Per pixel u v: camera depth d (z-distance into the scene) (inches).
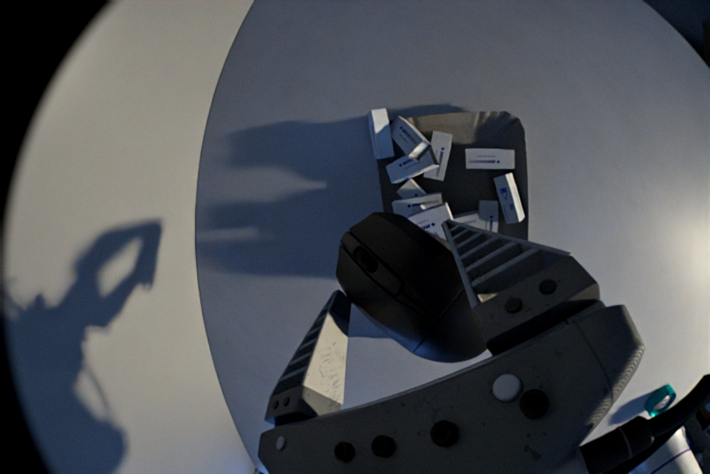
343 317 5.19
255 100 8.27
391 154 8.06
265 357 15.21
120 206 5.50
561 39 5.68
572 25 5.15
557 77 6.61
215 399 18.35
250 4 5.31
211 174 10.07
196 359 14.78
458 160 8.78
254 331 14.27
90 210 3.69
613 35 4.72
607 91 6.29
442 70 7.29
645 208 8.04
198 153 9.38
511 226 9.48
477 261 3.08
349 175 9.55
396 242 4.84
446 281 4.44
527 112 7.55
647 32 3.76
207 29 4.51
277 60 7.34
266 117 8.65
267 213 10.69
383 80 7.71
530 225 9.44
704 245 7.71
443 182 9.22
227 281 12.89
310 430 2.47
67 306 2.94
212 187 10.39
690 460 8.21
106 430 4.40
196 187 10.45
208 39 5.07
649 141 6.69
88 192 3.28
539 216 9.22
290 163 9.55
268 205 10.51
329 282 11.81
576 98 6.83
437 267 4.52
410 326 4.59
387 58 7.25
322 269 11.56
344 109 8.37
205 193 10.59
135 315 7.99
